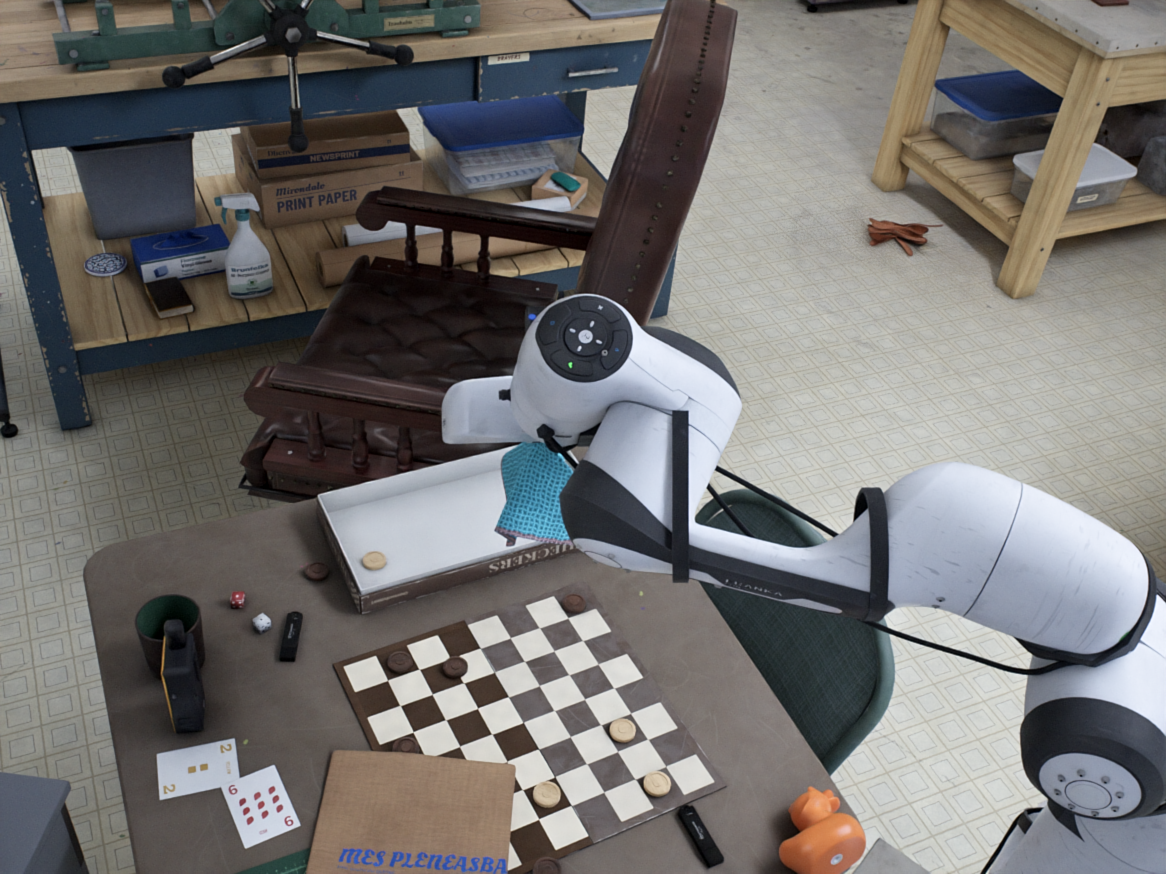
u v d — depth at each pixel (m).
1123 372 3.409
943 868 2.172
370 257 2.968
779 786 1.433
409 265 2.605
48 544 2.600
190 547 1.652
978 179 3.789
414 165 3.253
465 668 1.518
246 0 2.367
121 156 2.932
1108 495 2.996
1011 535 0.849
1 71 2.308
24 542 2.599
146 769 1.385
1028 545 0.846
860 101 4.674
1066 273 3.802
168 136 3.170
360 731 1.447
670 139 1.725
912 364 3.359
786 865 1.336
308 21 2.443
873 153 4.340
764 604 1.727
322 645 1.541
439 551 1.676
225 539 1.669
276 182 3.103
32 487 2.728
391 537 1.689
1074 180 3.425
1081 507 2.954
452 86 2.722
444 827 1.350
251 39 2.419
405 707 1.475
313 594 1.605
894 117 3.986
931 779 2.316
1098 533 0.858
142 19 2.543
